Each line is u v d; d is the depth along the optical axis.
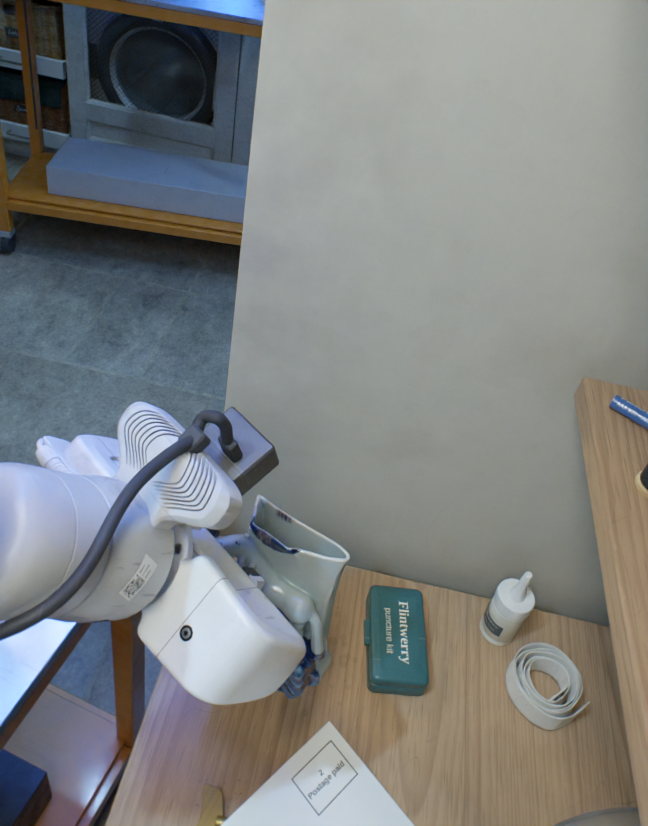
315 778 0.569
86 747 1.195
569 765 0.621
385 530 0.721
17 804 1.035
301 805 0.554
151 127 2.695
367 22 0.432
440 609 0.716
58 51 2.624
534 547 0.702
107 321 2.244
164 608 0.400
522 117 0.452
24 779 1.060
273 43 0.448
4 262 2.386
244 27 1.950
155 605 0.402
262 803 0.549
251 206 0.520
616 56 0.422
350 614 0.696
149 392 2.041
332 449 0.662
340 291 0.554
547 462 0.630
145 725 0.590
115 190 2.340
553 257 0.508
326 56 0.448
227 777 0.571
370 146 0.479
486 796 0.591
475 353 0.570
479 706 0.647
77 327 2.200
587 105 0.442
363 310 0.561
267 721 0.608
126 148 2.472
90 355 2.116
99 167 2.342
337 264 0.539
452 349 0.571
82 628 0.806
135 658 1.037
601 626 0.731
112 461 0.467
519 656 0.666
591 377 0.567
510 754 0.620
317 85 0.460
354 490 0.691
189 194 2.343
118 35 2.576
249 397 0.637
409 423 0.627
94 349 2.138
